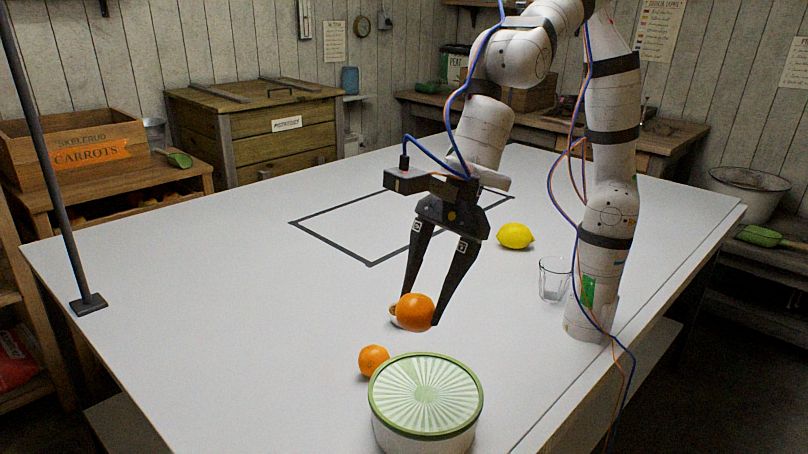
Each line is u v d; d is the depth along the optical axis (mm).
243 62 2395
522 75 626
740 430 1857
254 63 2437
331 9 2657
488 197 1732
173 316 1067
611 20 838
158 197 1997
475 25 3341
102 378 2005
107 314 1067
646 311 1140
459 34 3448
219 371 921
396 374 825
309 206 1618
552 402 874
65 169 1707
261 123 2040
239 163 2026
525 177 1929
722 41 2434
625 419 1889
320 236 1426
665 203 1728
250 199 1656
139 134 1845
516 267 1298
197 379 901
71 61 1893
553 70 3064
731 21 2385
